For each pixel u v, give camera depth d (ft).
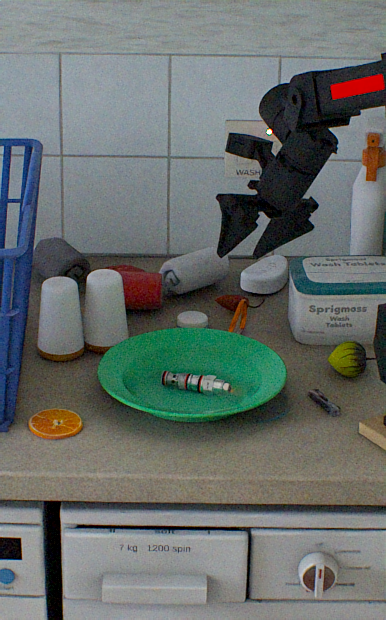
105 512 6.089
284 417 6.356
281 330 7.051
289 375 6.675
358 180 7.261
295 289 6.888
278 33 7.302
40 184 7.590
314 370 6.718
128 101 7.413
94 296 6.722
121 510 6.094
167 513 6.091
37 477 5.949
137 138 7.491
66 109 7.429
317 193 7.610
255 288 7.308
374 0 7.233
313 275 6.900
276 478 5.954
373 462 6.055
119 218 7.666
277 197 6.594
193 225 7.681
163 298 7.324
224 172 7.536
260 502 5.997
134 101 7.413
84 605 6.282
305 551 6.155
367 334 6.918
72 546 6.106
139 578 6.134
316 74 6.247
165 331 6.764
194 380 6.459
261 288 7.316
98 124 7.461
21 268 5.901
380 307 6.063
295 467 6.015
